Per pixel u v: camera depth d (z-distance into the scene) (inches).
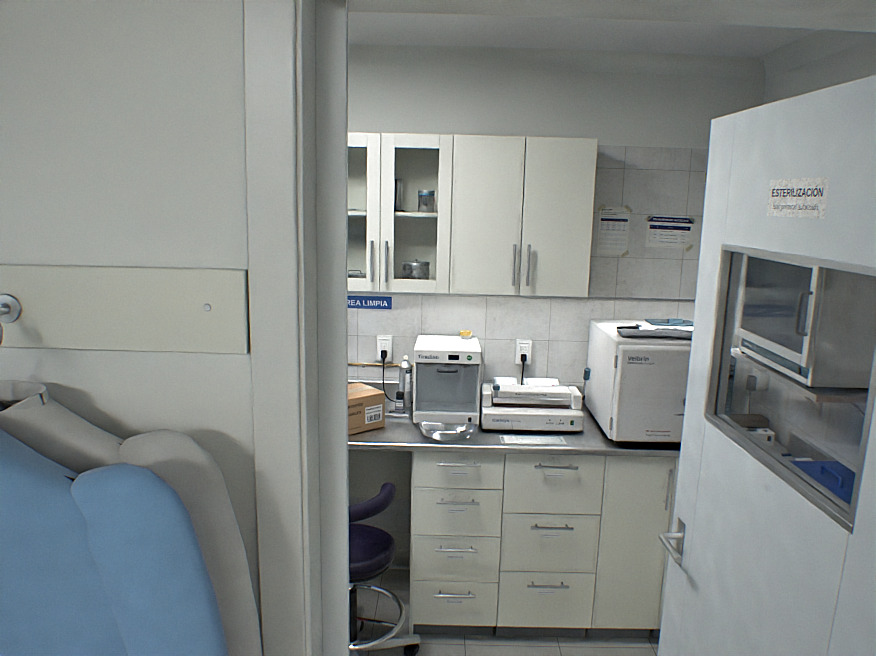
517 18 93.99
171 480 25.98
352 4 29.20
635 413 101.82
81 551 22.70
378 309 123.94
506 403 114.03
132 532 22.56
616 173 118.80
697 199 119.51
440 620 109.99
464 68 115.63
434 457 104.48
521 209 108.59
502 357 125.45
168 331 27.83
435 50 113.79
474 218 108.94
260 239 27.21
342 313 30.81
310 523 30.42
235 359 28.68
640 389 101.09
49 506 22.37
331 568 33.30
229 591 27.32
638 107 116.57
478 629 113.02
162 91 26.57
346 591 33.53
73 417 26.84
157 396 29.03
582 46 109.63
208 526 26.56
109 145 27.00
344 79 28.83
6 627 23.07
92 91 26.59
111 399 29.08
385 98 116.73
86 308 27.67
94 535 22.60
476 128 117.56
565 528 105.03
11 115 26.79
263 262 27.39
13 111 26.76
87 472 23.03
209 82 26.49
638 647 110.68
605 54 113.41
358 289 111.36
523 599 109.10
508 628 112.94
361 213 110.82
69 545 22.60
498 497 105.67
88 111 26.74
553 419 109.19
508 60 114.97
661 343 102.18
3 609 22.92
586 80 115.80
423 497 105.79
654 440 102.69
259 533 29.72
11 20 26.07
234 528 27.14
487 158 107.09
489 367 125.85
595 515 106.13
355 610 101.65
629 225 120.53
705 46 106.15
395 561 133.47
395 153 118.22
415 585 108.79
